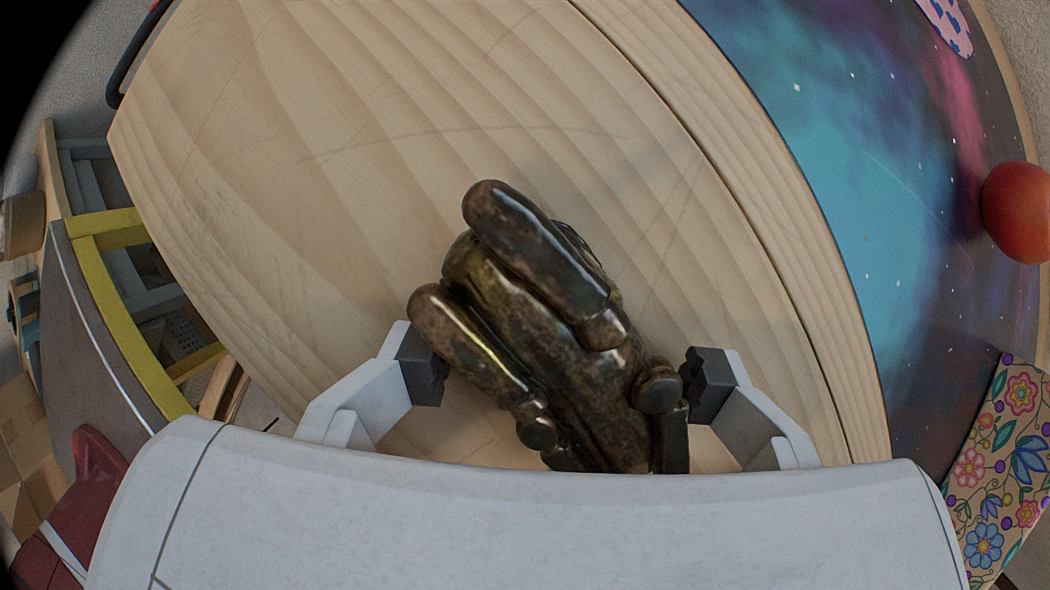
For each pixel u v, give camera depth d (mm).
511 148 94
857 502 57
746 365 128
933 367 143
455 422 124
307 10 61
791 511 55
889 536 51
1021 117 82
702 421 101
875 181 103
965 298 130
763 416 84
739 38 82
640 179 101
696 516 54
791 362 130
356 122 83
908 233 112
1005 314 141
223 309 97
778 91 90
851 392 141
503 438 129
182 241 83
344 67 75
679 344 122
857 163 100
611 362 86
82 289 73
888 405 147
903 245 114
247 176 82
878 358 134
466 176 95
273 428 978
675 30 82
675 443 91
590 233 106
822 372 136
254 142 78
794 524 53
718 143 98
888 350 133
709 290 116
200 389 651
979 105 84
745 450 92
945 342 138
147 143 60
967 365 149
